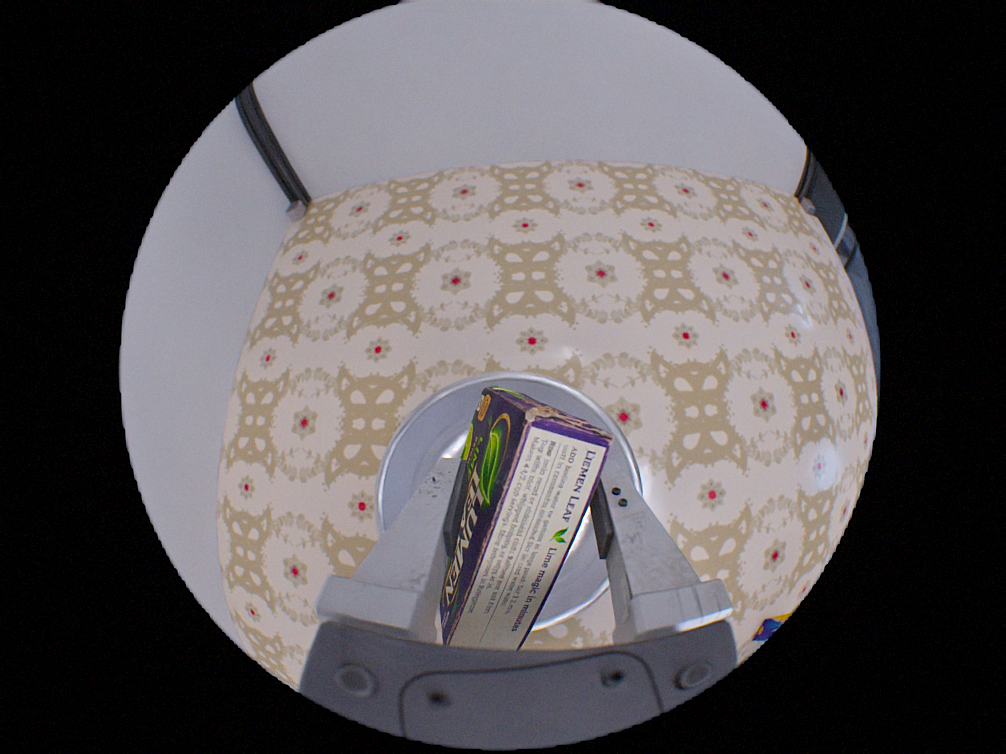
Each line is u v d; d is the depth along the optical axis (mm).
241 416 395
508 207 484
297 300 461
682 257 420
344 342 420
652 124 430
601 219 458
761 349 357
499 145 498
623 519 82
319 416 383
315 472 356
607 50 312
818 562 225
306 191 544
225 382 401
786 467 297
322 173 516
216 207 343
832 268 394
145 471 206
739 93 299
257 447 375
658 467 323
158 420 256
